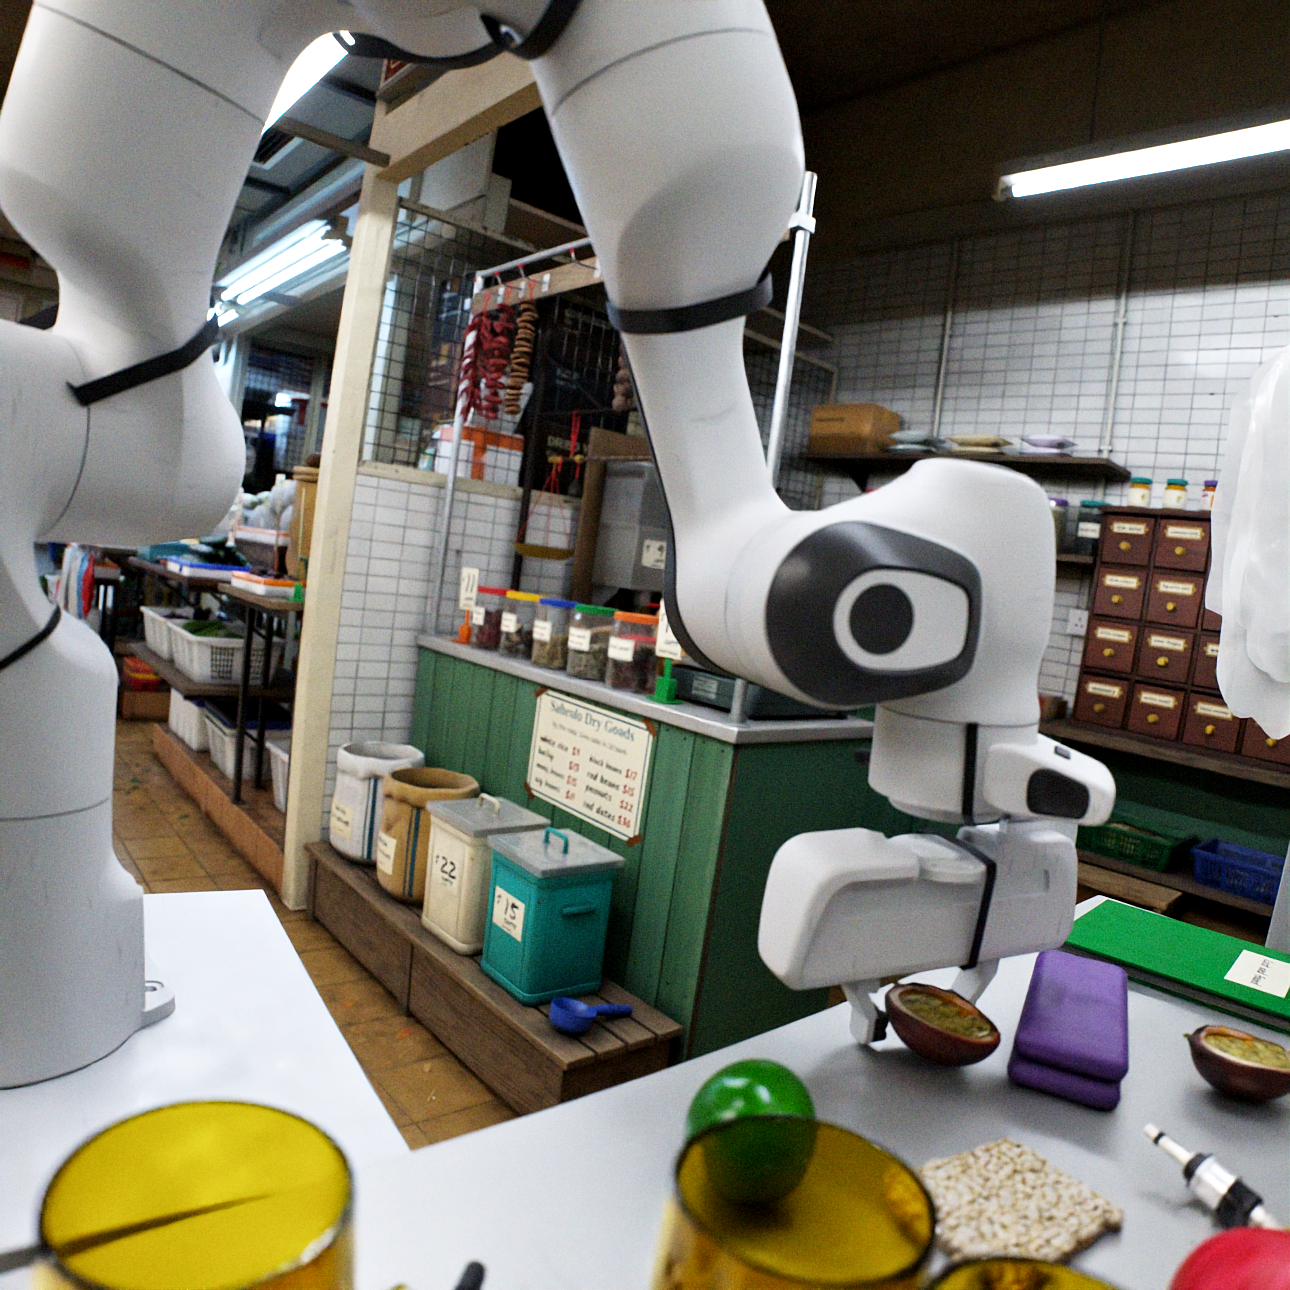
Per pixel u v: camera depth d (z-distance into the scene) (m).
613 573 2.958
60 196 0.354
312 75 1.635
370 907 2.190
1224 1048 0.468
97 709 0.445
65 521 0.427
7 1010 0.412
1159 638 2.546
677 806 1.847
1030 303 3.162
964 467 0.436
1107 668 2.663
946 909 0.482
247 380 5.297
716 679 1.909
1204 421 2.703
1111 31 2.909
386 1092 1.745
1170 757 2.423
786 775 1.860
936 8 3.052
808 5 3.161
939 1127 0.419
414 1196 0.326
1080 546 2.845
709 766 1.784
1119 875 2.461
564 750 2.133
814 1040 0.499
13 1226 0.327
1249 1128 0.434
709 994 1.816
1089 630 2.716
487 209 2.683
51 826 0.424
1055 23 3.010
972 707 0.443
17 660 0.401
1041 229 3.125
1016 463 2.989
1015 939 0.503
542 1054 1.662
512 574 2.849
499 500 2.806
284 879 2.591
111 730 0.465
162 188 0.372
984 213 3.221
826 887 0.445
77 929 0.442
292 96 1.726
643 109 0.345
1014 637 0.437
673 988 1.833
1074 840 0.526
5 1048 0.410
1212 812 2.631
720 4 0.337
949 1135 0.412
